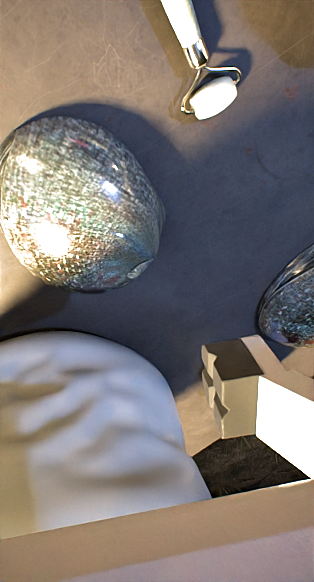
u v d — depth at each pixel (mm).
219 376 79
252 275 289
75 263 207
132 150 208
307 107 218
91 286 223
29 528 152
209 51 187
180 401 371
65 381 225
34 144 180
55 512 158
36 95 180
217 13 178
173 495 192
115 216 193
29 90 178
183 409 381
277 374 77
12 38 165
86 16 166
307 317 292
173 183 226
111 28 171
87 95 186
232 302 302
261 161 232
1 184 191
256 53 193
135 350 309
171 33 178
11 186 186
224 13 179
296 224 269
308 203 260
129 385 244
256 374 78
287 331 305
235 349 87
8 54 168
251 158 229
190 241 256
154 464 213
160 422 247
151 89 191
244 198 245
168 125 205
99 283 221
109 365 248
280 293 292
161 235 247
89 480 178
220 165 227
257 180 239
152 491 185
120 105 192
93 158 183
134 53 180
